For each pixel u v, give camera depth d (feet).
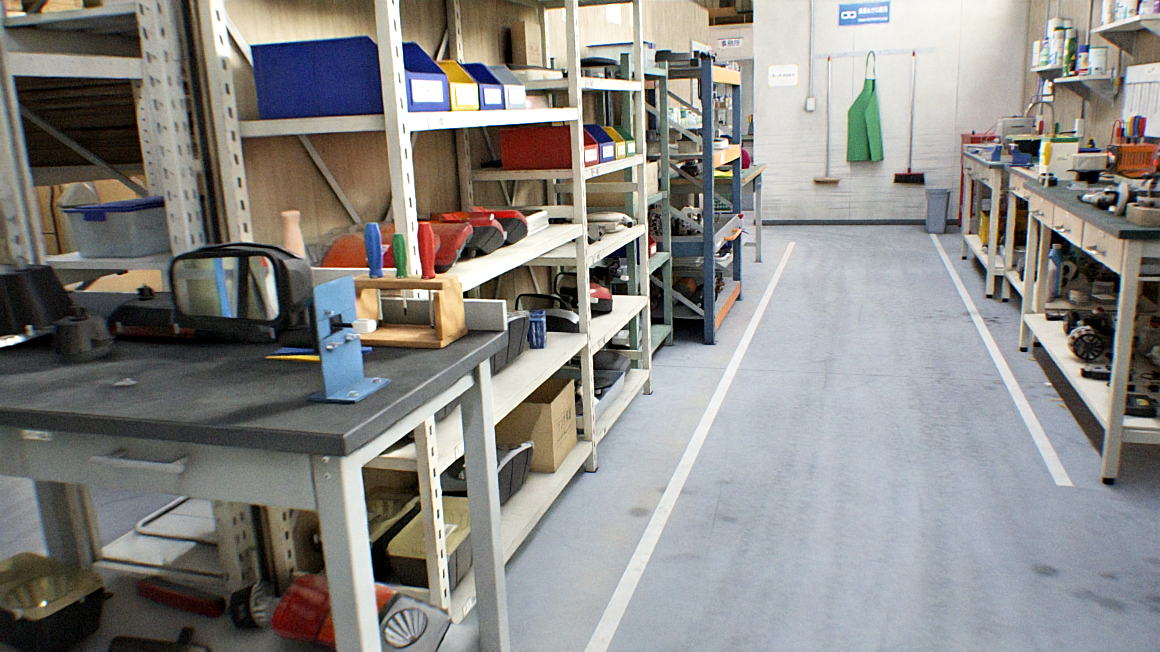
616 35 16.315
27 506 10.059
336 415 4.199
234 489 4.320
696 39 24.162
